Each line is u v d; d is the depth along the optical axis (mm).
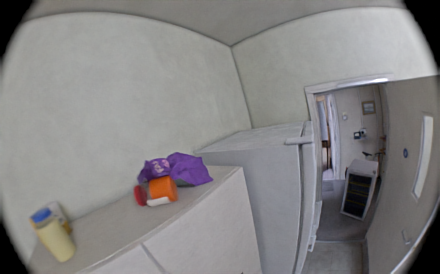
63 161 298
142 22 572
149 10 534
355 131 1937
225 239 426
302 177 461
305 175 442
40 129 217
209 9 688
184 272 273
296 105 1142
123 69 519
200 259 326
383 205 585
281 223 552
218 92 1089
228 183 473
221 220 423
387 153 722
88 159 387
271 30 1033
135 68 569
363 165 1278
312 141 426
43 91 215
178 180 503
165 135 694
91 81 398
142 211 353
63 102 302
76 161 344
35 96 184
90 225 267
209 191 416
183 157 554
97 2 272
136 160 558
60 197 259
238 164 620
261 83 1289
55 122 276
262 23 940
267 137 679
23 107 136
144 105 611
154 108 654
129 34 520
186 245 302
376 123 1559
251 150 561
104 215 334
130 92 553
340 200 1790
